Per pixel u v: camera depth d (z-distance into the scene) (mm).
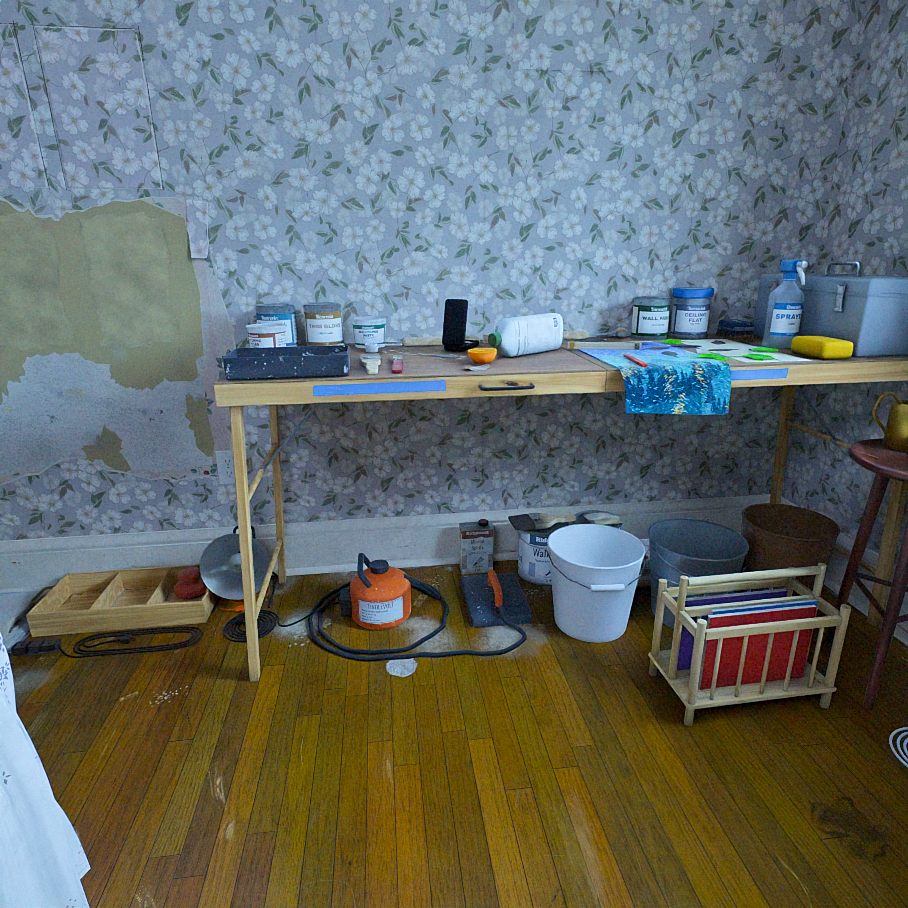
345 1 1609
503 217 1829
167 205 1706
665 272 1944
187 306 1796
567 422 2064
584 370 1392
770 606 1413
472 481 2089
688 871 1078
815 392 2035
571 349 1691
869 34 1760
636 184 1848
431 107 1712
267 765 1307
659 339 1850
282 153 1701
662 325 1838
